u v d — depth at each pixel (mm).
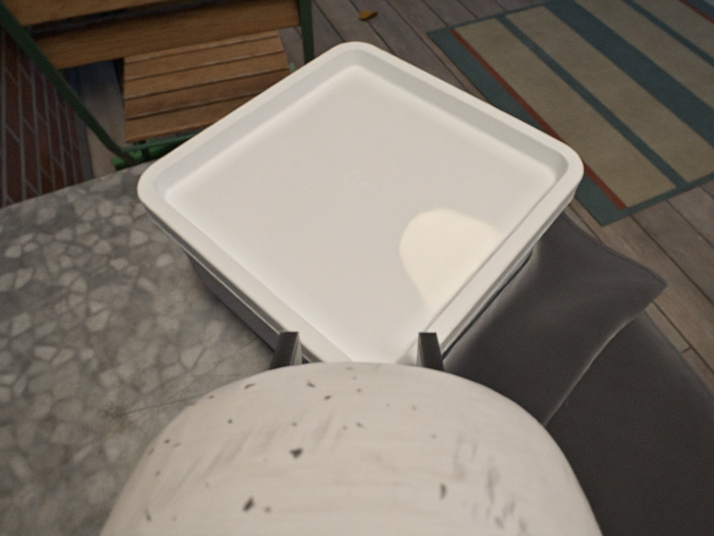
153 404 188
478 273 135
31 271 223
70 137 1373
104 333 205
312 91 191
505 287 187
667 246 1300
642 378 191
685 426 181
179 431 66
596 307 200
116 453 178
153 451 66
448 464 55
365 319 136
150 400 189
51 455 178
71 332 206
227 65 993
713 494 167
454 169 167
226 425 62
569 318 198
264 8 684
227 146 173
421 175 165
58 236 234
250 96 948
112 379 194
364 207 157
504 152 172
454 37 1840
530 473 59
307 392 65
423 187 162
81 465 176
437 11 1952
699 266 1264
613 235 1321
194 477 56
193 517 50
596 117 1584
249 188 163
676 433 179
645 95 1649
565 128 1554
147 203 150
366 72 198
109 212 242
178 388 192
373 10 1957
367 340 132
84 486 172
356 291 141
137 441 181
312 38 742
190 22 669
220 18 677
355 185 163
